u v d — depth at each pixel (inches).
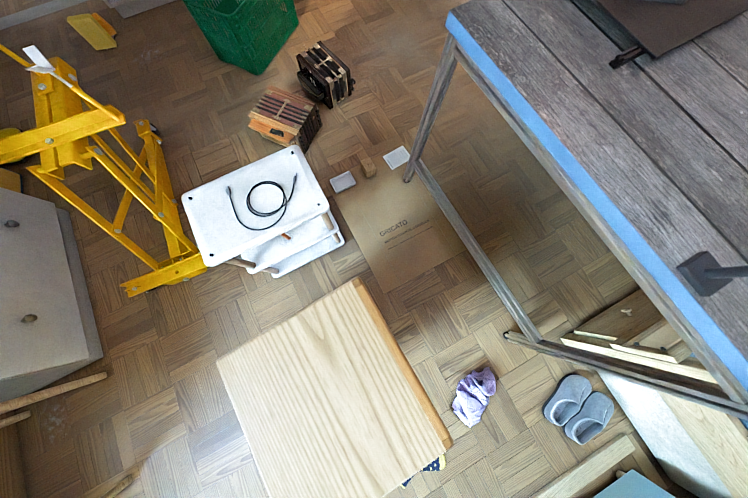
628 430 38.13
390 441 15.61
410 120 51.68
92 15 52.74
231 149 49.99
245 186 26.60
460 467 36.96
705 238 15.10
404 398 16.19
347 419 15.90
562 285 43.46
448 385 39.63
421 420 15.89
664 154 16.50
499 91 19.11
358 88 53.64
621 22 17.94
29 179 48.36
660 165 16.31
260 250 34.18
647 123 17.09
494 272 35.41
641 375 20.44
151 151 45.89
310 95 49.88
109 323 41.90
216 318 42.09
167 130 51.06
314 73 46.91
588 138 16.80
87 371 40.10
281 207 25.70
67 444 37.65
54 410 38.75
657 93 17.70
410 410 16.03
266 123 44.32
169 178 48.43
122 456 37.28
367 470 15.24
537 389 39.50
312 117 46.35
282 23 53.97
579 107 17.40
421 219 46.11
